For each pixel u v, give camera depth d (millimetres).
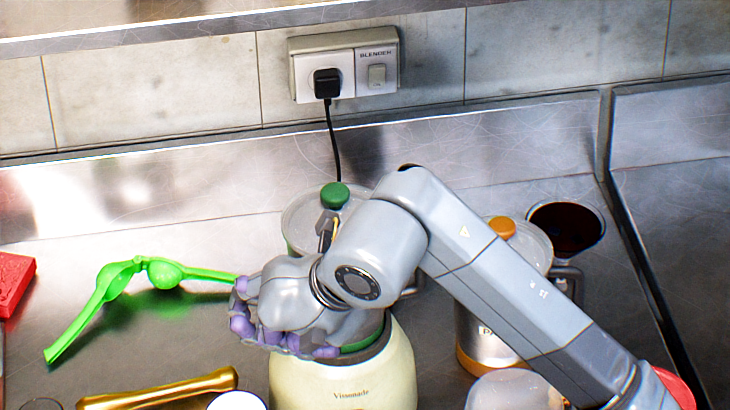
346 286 1574
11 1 2008
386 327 2101
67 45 1964
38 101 2376
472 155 2505
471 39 2408
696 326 2299
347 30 2370
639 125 2511
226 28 1978
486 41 2414
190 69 2376
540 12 2394
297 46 2343
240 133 2440
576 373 1637
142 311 2371
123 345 2321
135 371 2282
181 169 2448
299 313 1651
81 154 2419
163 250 2467
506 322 1636
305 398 2095
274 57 2382
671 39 2456
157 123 2428
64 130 2414
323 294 1619
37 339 2337
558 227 2281
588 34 2430
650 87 2480
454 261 1608
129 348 2316
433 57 2419
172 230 2500
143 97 2396
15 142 2416
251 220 2510
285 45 2372
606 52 2455
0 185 2422
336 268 1564
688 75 2503
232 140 2429
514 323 1630
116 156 2417
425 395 2224
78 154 2419
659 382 1662
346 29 2368
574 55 2451
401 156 2488
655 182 2535
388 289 1547
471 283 1619
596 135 2512
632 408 1625
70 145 2432
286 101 2434
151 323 2351
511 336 1648
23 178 2420
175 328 2342
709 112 2514
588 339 1637
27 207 2455
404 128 2455
